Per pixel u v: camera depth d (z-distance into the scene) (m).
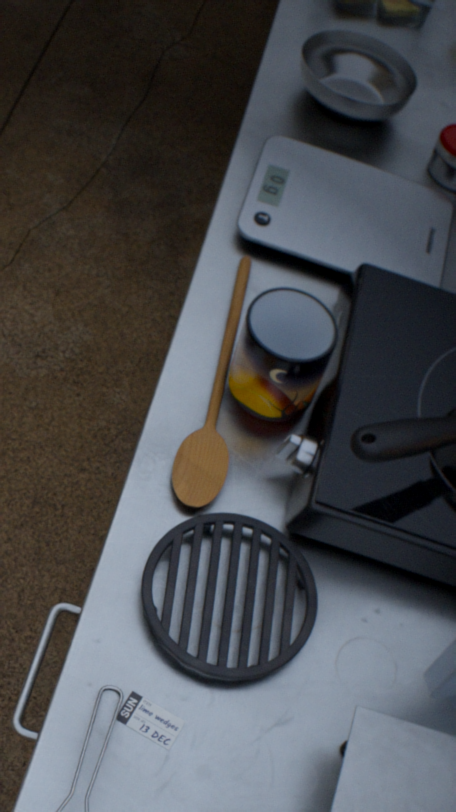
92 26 2.488
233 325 1.031
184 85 2.406
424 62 1.215
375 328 0.970
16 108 2.366
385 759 0.825
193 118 2.361
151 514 0.969
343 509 0.900
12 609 1.912
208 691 0.910
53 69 2.420
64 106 2.369
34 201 2.255
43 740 0.895
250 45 2.474
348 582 0.946
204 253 1.079
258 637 0.927
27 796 0.878
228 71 2.431
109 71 2.420
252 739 0.895
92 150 2.315
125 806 0.875
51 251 2.202
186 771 0.885
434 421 0.841
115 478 2.007
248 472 0.986
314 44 1.155
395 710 0.904
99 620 0.933
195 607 0.937
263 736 0.896
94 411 2.059
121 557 0.954
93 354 2.107
